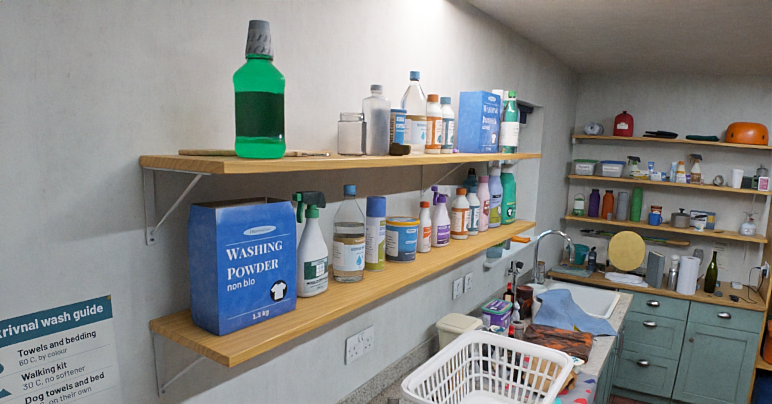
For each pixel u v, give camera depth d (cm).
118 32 78.4
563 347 193.7
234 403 110.7
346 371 147.6
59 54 70.3
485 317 217.0
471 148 175.0
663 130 334.7
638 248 317.1
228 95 99.7
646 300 307.6
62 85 71.6
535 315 224.0
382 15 142.0
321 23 120.6
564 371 136.6
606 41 246.3
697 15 176.2
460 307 218.9
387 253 139.3
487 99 174.4
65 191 74.5
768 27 186.3
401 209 164.4
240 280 85.7
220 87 97.8
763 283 285.3
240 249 84.9
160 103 87.2
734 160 308.0
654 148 339.9
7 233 67.0
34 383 71.8
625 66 319.0
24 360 70.3
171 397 96.0
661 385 306.6
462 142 176.9
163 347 92.7
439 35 172.7
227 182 102.0
